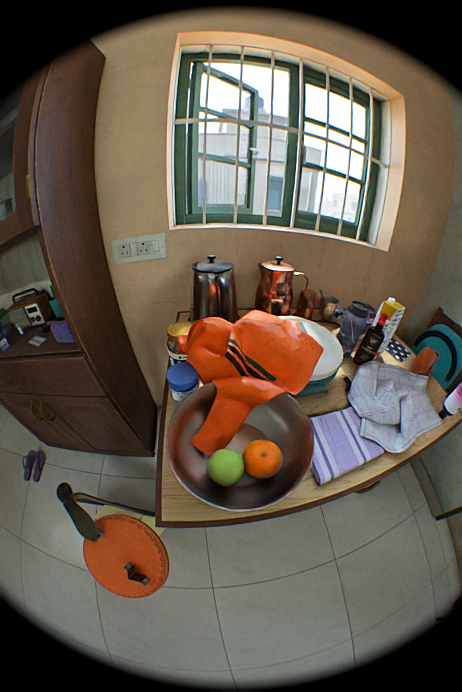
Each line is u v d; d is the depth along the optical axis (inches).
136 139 12.56
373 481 10.64
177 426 12.37
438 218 20.11
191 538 25.38
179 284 26.19
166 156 15.01
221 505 8.98
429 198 17.80
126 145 12.75
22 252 16.13
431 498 23.16
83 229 14.96
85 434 27.67
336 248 25.08
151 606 12.19
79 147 9.05
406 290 31.18
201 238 22.54
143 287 25.50
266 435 14.30
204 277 19.02
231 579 19.17
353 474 11.37
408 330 38.44
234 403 14.83
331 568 19.04
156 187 17.33
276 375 15.23
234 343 14.16
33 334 19.50
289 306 23.86
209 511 9.83
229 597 16.01
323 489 10.80
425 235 22.94
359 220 27.85
